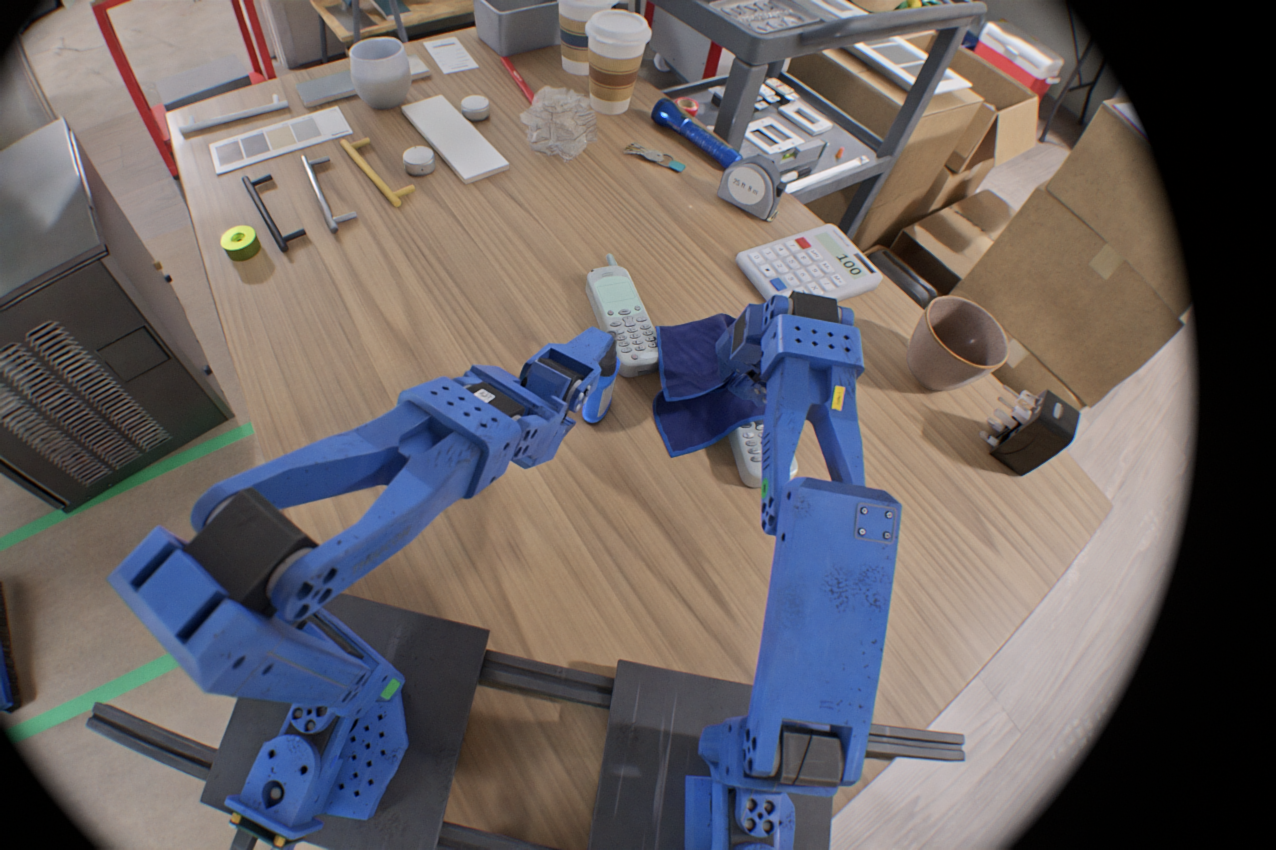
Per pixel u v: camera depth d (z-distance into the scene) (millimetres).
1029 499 493
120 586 155
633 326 556
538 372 350
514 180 710
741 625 426
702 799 321
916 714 391
